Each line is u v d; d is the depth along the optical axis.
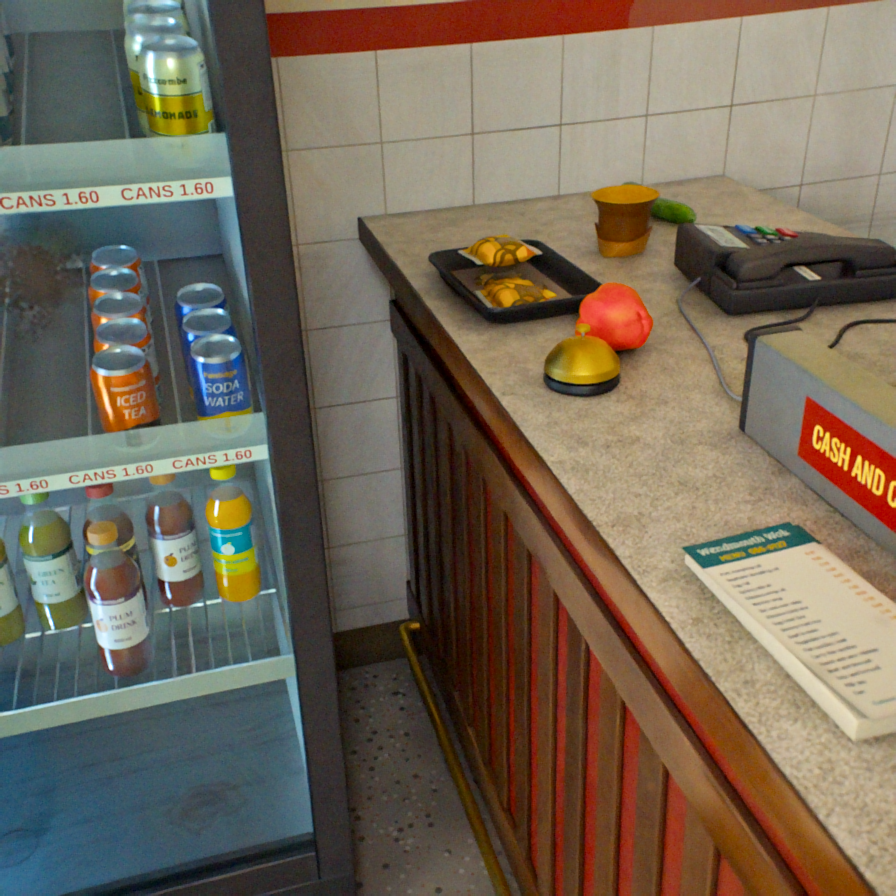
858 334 1.271
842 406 0.900
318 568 1.311
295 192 1.756
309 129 1.717
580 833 1.274
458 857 1.809
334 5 1.646
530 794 1.492
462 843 1.833
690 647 0.779
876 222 2.059
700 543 0.862
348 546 2.096
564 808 1.309
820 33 1.862
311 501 1.265
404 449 1.967
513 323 1.349
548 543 1.190
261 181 1.081
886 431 0.851
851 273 1.348
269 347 1.163
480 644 1.609
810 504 0.945
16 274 1.077
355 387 1.942
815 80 1.898
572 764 1.247
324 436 1.972
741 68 1.854
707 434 1.067
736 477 0.990
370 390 1.953
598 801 1.176
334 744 1.446
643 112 1.844
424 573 1.965
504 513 1.377
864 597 0.798
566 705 1.232
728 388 1.146
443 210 1.811
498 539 1.410
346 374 1.926
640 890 1.092
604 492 0.975
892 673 0.724
